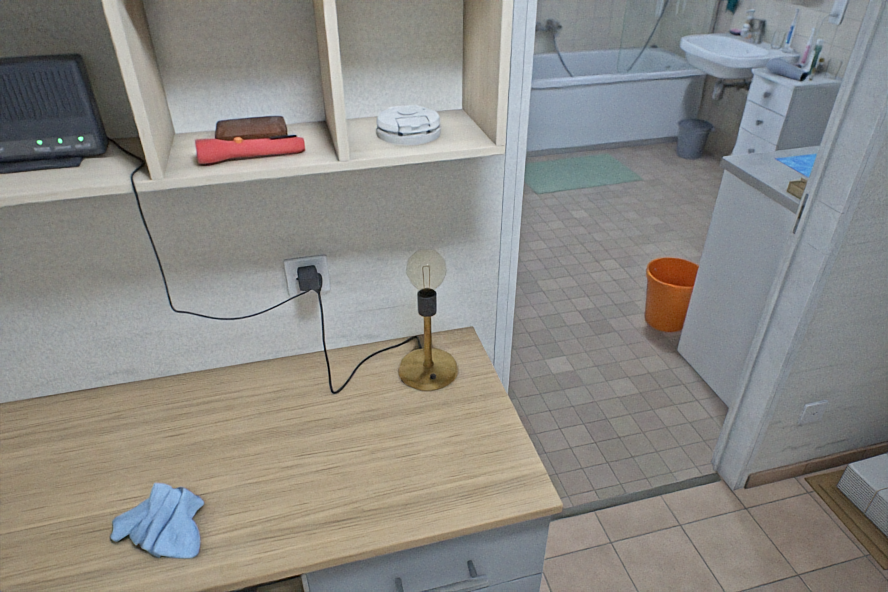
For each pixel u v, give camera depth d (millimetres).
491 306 1467
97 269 1172
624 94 4584
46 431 1205
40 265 1140
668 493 2181
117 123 1045
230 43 1024
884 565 1949
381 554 1011
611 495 2175
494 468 1132
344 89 1111
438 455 1156
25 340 1211
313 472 1124
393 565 1056
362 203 1239
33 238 1111
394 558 1046
